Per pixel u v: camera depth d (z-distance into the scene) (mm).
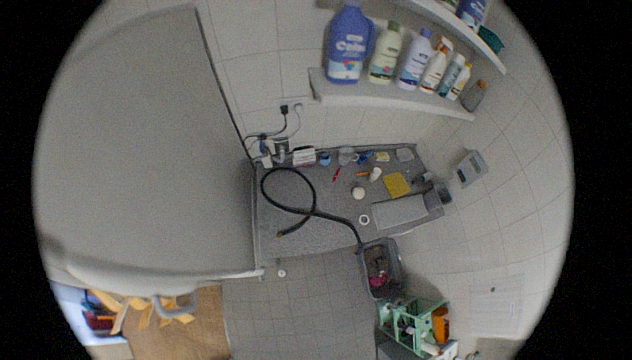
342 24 246
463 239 601
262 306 1246
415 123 796
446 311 513
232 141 585
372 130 833
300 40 383
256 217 835
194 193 296
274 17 298
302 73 501
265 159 792
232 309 1205
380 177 875
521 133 192
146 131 157
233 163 579
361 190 762
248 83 498
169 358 692
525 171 201
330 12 296
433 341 492
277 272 1415
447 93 424
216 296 1254
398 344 720
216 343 981
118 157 106
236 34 323
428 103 407
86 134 50
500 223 350
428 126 820
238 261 471
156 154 184
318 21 325
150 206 164
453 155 661
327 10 290
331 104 401
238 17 272
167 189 209
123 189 115
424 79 411
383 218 753
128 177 125
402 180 848
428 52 285
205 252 295
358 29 254
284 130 756
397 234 920
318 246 703
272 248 697
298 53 426
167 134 211
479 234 485
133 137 131
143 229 142
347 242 710
